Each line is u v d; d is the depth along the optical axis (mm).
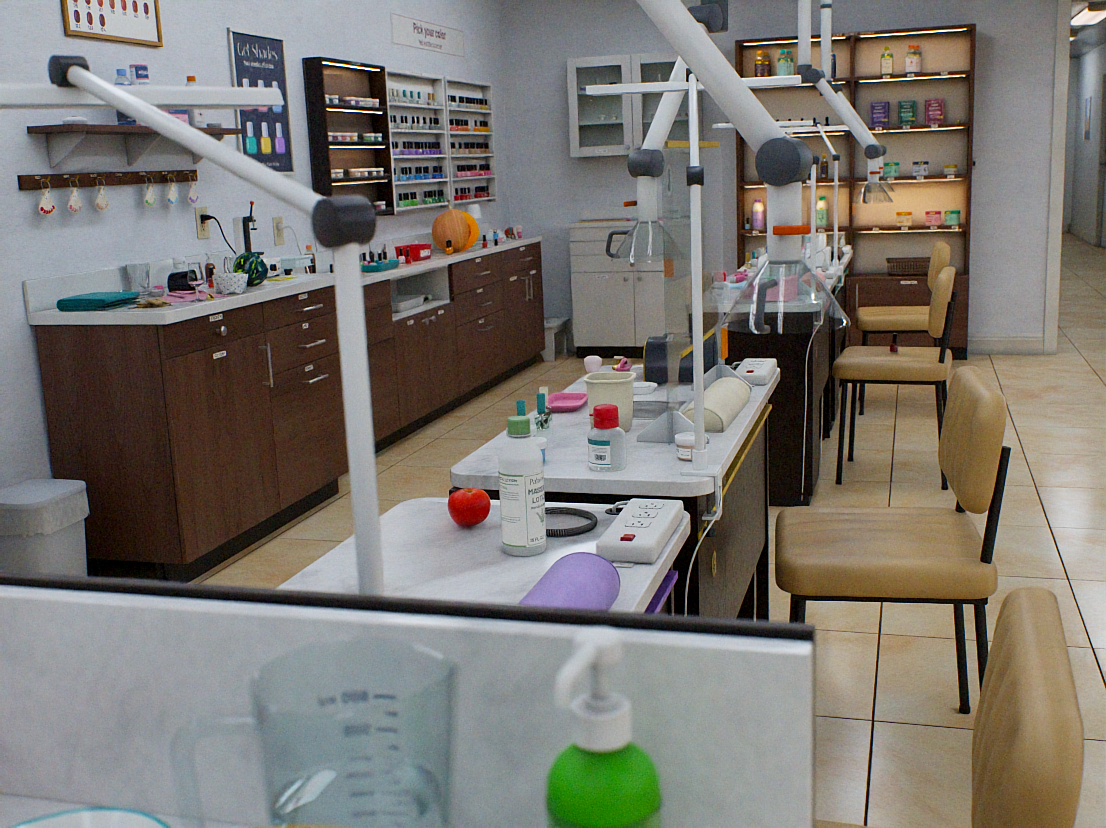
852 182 7437
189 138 865
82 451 3855
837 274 5325
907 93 7439
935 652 3171
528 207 8275
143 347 3712
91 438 3835
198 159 4648
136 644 742
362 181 5898
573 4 7909
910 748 2670
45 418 3894
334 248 763
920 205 7550
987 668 1285
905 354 4748
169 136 885
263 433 4266
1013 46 7232
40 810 776
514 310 7360
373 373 5448
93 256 4107
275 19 5242
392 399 5652
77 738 770
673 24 1563
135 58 4309
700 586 2092
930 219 7399
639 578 1573
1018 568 3770
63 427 3857
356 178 5812
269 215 5223
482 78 7752
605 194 8107
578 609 683
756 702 636
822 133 5706
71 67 978
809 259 5169
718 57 1556
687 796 659
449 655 682
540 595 1369
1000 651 1254
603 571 1486
